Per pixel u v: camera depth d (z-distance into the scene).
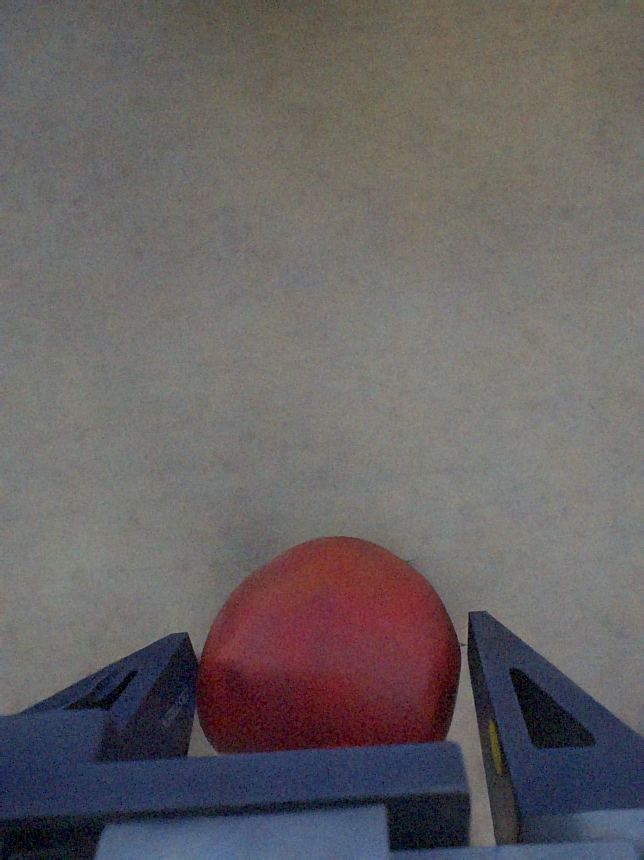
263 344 0.199
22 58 0.215
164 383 0.199
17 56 0.215
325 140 0.206
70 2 0.217
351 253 0.201
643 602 0.184
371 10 0.211
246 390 0.198
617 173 0.200
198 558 0.192
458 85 0.206
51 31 0.216
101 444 0.198
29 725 0.099
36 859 0.093
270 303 0.201
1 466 0.198
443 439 0.193
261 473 0.194
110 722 0.100
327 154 0.206
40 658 0.191
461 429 0.193
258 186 0.205
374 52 0.209
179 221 0.205
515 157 0.203
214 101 0.210
